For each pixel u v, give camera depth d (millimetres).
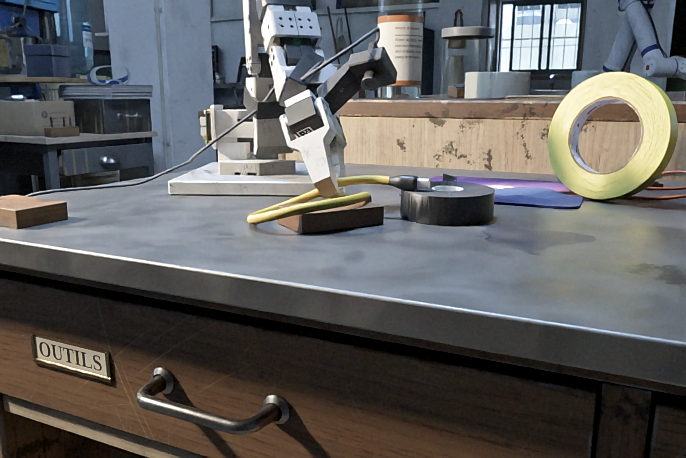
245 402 431
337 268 393
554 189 702
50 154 2257
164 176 827
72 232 493
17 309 521
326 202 487
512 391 343
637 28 3284
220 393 440
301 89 573
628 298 336
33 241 463
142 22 2832
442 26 6055
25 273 514
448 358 366
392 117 1001
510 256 423
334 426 402
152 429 478
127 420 489
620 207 606
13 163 2445
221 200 642
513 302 329
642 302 330
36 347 520
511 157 931
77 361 500
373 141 1023
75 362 501
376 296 340
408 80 1029
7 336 535
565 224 527
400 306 334
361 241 465
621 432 326
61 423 533
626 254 428
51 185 2275
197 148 3071
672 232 497
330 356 392
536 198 641
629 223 531
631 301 331
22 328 524
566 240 469
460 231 499
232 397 435
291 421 416
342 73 579
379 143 1019
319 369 398
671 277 375
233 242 461
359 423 393
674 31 7168
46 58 2416
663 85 5335
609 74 629
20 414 556
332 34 6600
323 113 550
